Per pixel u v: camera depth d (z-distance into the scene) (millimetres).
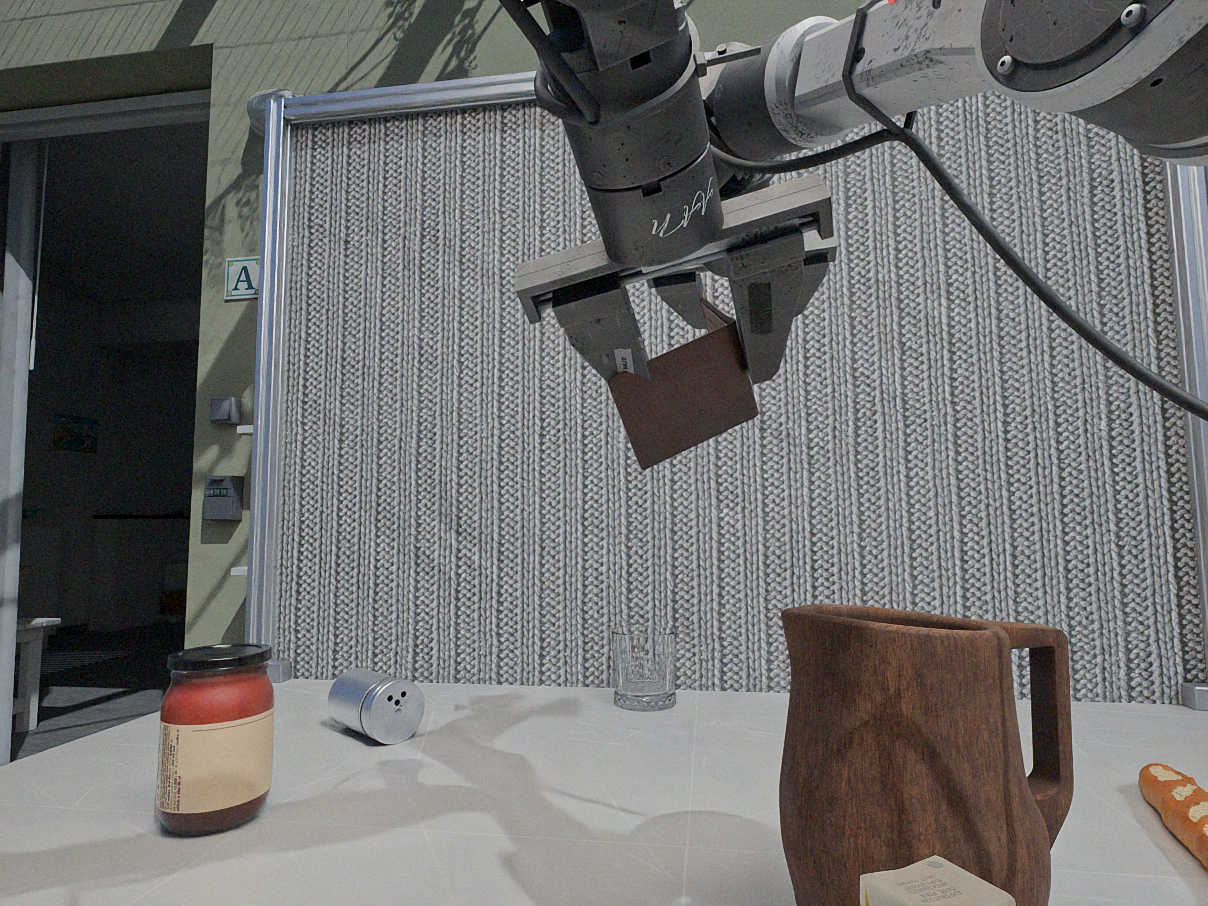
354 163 1076
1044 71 198
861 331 936
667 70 255
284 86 1973
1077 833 499
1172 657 844
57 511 5201
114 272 4942
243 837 503
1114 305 891
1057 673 375
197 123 3112
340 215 1072
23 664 2820
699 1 1806
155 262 4759
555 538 974
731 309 966
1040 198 917
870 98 305
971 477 898
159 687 3552
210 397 1919
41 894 427
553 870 452
